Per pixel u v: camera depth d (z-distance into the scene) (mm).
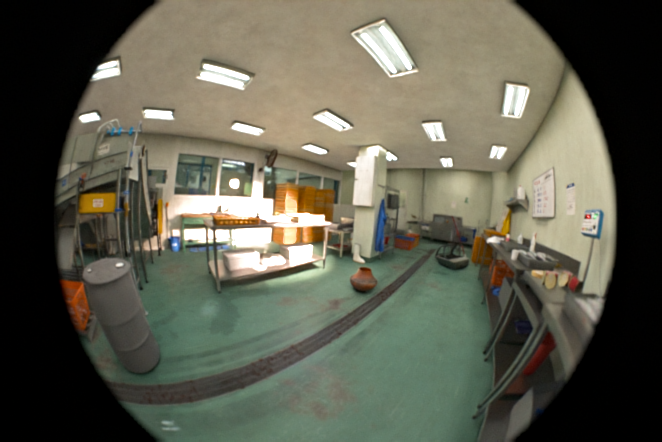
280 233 4587
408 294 2276
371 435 420
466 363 844
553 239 848
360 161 3655
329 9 588
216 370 725
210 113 2027
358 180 3703
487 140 2038
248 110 2165
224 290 1874
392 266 3545
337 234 7189
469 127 1894
